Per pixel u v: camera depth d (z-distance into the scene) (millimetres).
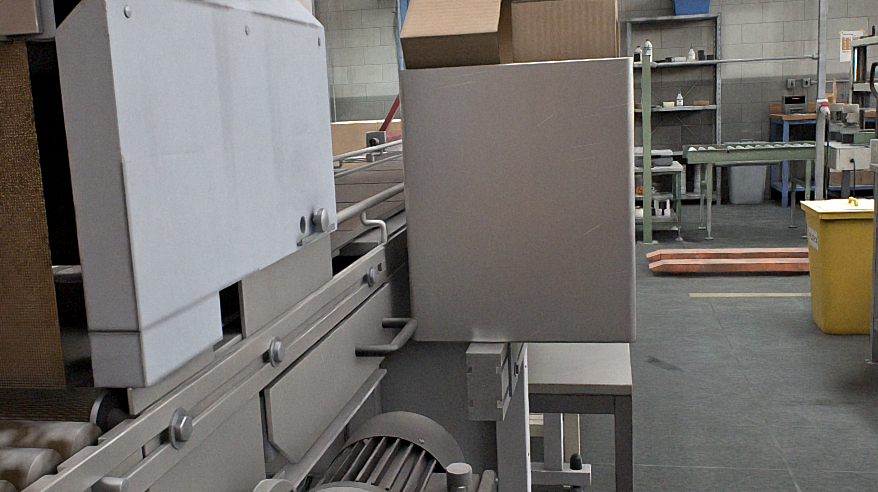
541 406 1785
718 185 9098
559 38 1002
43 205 485
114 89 468
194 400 555
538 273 1030
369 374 952
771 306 4948
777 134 9305
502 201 1024
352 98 10100
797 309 4857
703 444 3105
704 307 4998
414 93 1023
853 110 6799
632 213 1001
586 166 1000
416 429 838
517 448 1466
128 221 480
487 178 1023
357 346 903
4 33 468
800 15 9074
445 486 769
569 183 1006
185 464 553
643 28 9382
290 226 721
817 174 6759
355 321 903
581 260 1018
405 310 1150
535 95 997
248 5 656
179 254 535
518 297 1040
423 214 1045
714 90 9330
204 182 569
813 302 4559
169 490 533
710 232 7486
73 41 468
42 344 499
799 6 9061
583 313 1028
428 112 1023
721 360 4032
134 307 487
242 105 630
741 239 7084
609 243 1009
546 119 1000
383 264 1022
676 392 3642
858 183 8716
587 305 1026
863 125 7418
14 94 477
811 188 8706
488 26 989
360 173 1961
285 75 715
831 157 6935
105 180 477
